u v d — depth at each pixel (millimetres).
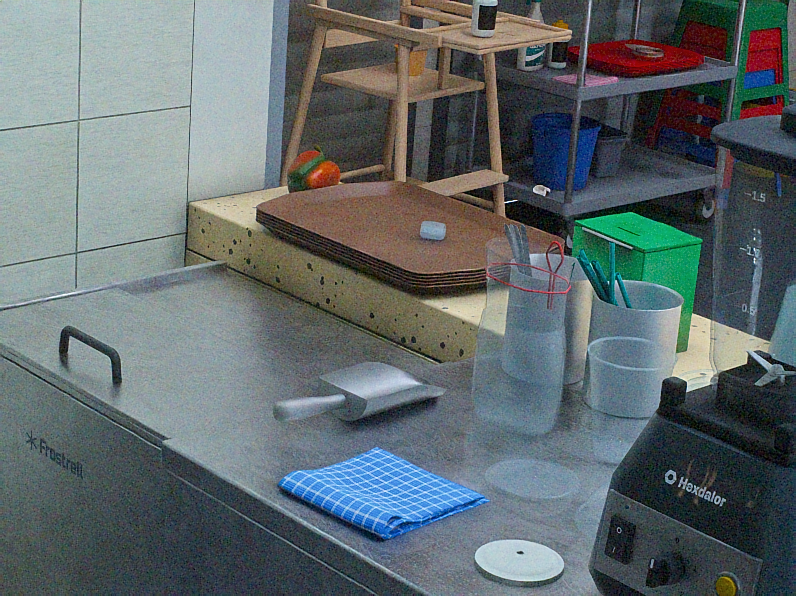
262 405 2245
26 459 2381
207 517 1915
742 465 1550
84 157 2694
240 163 2898
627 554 1618
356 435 1993
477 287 2539
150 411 2203
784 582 1530
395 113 5463
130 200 2773
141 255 2817
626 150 6249
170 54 2745
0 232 2633
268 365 2372
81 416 2263
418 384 2132
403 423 2034
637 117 6428
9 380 2378
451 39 4752
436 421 2046
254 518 1843
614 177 5903
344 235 2663
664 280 2307
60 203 2688
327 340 2502
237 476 1873
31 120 2614
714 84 6177
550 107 6106
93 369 2316
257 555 1860
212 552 1919
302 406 1967
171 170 2809
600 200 5586
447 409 2081
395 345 2543
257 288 2684
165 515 2163
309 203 2797
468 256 2611
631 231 2338
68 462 2304
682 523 1579
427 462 1940
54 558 2371
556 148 5651
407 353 2477
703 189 5952
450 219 2778
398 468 1900
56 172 2668
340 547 1749
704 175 6008
